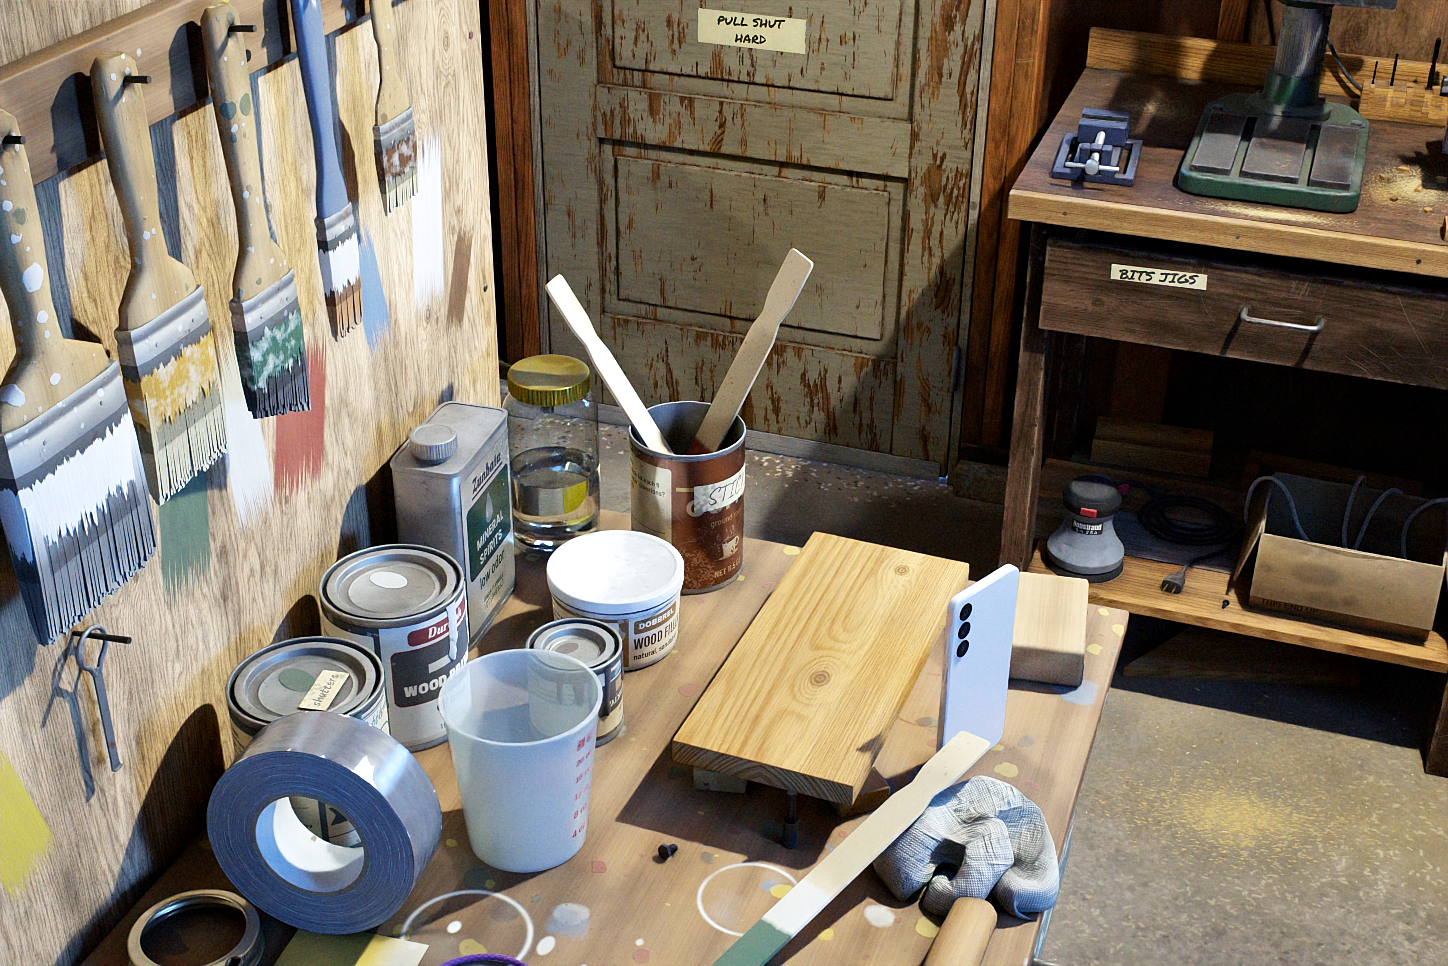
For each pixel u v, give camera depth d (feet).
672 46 10.802
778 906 4.091
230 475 4.289
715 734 4.453
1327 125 8.767
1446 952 8.025
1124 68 9.886
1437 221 8.063
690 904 4.212
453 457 4.858
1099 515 9.219
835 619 4.892
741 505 5.319
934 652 5.097
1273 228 7.973
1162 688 9.690
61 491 3.381
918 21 10.223
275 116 4.215
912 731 4.785
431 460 4.821
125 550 3.613
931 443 11.433
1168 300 8.337
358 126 4.578
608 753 4.688
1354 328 8.113
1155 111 9.326
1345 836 8.683
